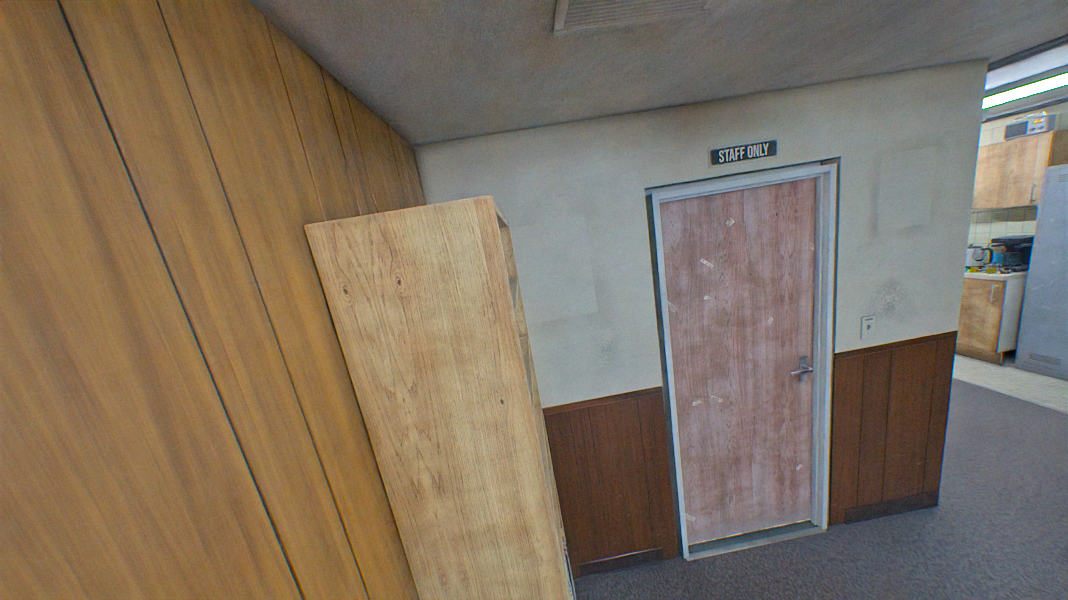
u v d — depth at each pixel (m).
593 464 1.660
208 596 0.315
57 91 0.270
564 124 1.328
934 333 1.653
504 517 0.690
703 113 1.360
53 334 0.244
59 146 0.265
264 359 0.426
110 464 0.262
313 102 0.645
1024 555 1.569
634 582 1.735
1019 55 1.391
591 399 1.584
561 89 1.012
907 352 1.664
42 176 0.252
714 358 1.650
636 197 1.408
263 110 0.503
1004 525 1.712
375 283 0.573
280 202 0.505
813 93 1.376
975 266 3.170
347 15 0.575
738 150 1.396
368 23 0.603
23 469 0.219
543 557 0.718
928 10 0.901
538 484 0.680
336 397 0.558
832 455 1.758
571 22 0.682
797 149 1.418
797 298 1.618
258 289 0.436
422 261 0.572
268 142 0.502
